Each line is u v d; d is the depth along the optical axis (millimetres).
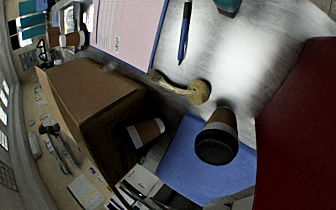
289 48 96
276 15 86
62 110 417
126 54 285
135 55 270
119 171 420
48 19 3210
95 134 212
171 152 375
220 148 133
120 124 278
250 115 185
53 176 1830
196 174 359
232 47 155
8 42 1978
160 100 299
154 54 243
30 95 3395
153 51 239
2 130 1182
